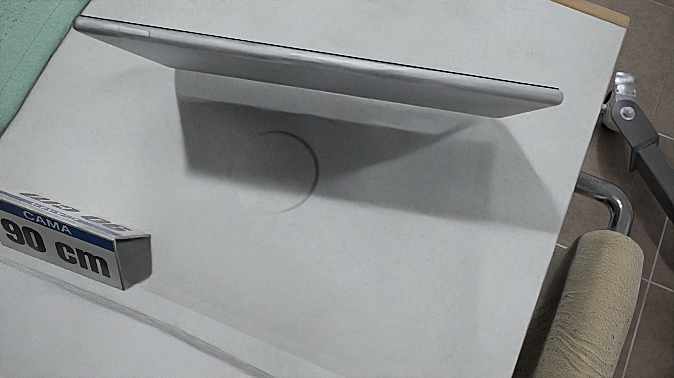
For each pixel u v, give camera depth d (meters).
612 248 0.570
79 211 0.470
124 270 0.473
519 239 0.488
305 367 0.455
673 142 1.514
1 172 0.494
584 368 0.539
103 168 0.497
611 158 1.497
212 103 0.517
